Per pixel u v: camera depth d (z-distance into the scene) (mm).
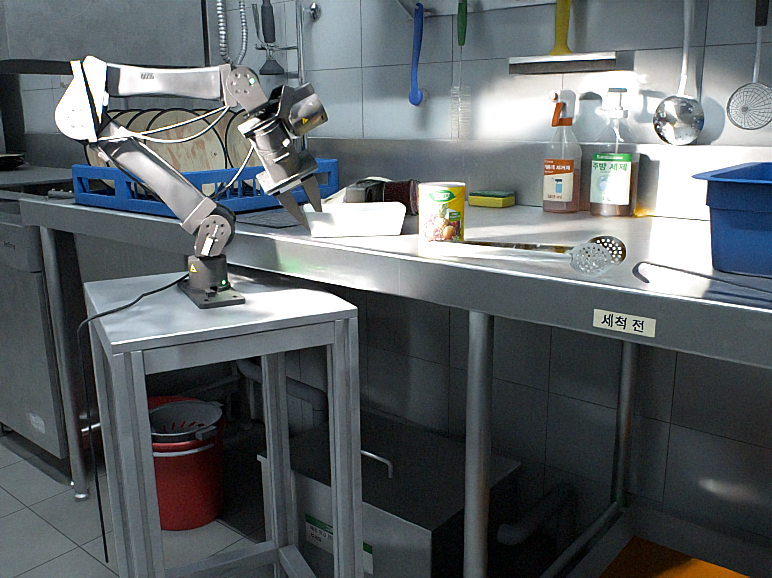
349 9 1931
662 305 808
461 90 1756
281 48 2024
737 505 1516
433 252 1124
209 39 2216
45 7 1827
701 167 1414
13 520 1946
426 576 1388
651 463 1625
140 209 1625
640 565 1336
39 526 1917
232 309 1120
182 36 2147
